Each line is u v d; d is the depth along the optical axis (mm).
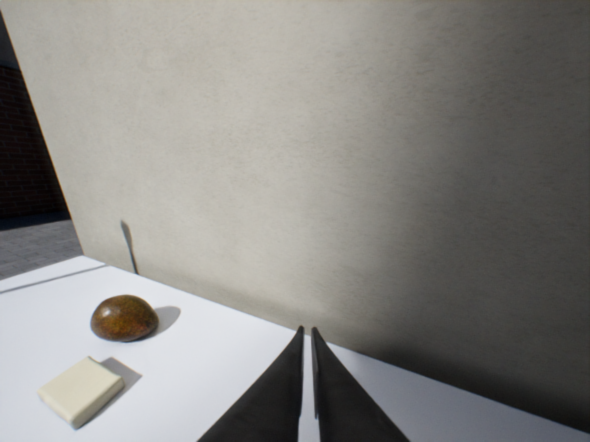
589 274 227
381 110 252
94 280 467
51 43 431
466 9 200
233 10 279
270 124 309
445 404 265
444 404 265
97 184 529
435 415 252
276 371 71
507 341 280
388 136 258
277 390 59
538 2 183
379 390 277
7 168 2822
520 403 299
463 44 208
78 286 442
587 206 211
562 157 207
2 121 2717
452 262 275
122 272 506
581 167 204
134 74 375
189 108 354
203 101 340
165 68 347
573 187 211
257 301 440
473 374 312
